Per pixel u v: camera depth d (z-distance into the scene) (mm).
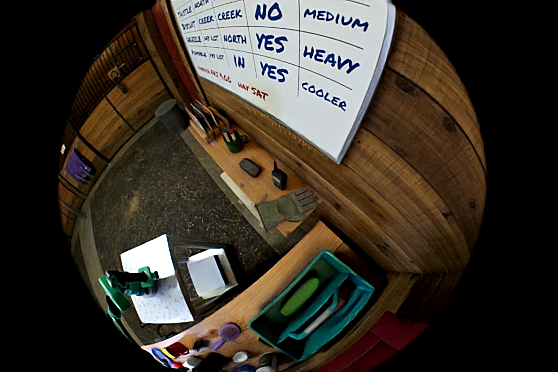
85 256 1343
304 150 504
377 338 132
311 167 546
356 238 636
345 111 262
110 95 1554
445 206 184
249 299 546
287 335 374
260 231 1541
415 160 208
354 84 206
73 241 1453
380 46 124
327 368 128
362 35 129
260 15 202
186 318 470
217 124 807
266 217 600
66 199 1278
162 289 531
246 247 1479
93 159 1845
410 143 199
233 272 1275
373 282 519
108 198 1904
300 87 303
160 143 2276
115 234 1596
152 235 1582
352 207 500
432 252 258
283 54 261
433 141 156
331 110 287
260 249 1461
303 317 430
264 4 172
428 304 184
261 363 326
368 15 94
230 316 511
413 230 301
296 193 648
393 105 185
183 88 1642
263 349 424
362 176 364
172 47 943
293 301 478
